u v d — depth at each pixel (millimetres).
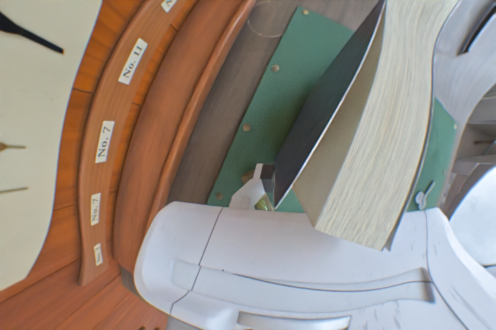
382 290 63
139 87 209
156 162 235
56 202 119
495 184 203
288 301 73
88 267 166
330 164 67
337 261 79
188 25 216
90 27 94
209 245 97
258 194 141
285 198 239
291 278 78
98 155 167
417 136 53
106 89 143
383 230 57
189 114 214
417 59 50
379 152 55
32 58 80
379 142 54
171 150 219
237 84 232
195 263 91
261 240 95
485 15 197
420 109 52
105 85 139
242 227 102
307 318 63
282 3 218
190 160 244
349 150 55
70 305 180
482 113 843
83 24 90
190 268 91
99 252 194
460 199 214
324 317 61
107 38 116
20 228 105
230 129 238
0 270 112
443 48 203
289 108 229
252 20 223
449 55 203
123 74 157
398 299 53
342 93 59
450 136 215
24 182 96
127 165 238
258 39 225
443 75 208
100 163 175
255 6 220
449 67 205
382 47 51
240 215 108
